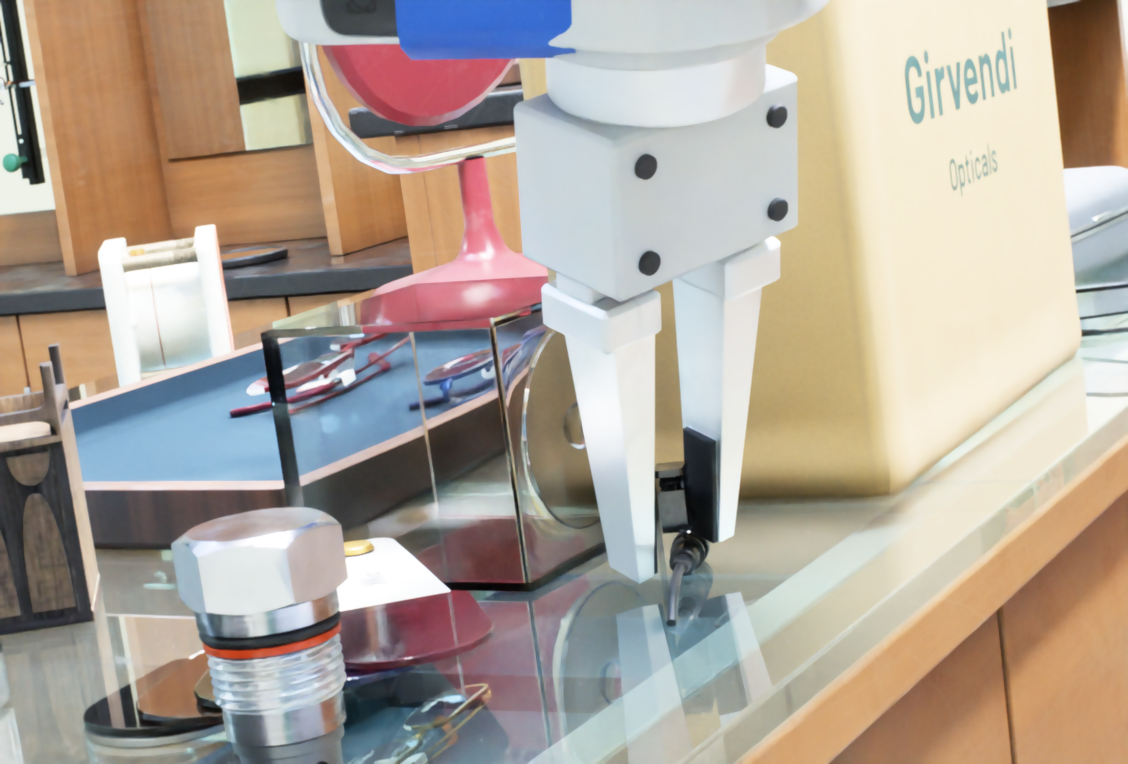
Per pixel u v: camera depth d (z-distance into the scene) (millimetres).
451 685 1287
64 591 695
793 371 729
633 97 570
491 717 1266
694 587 1402
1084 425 835
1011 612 742
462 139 1509
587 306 600
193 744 2959
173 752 2977
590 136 574
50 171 3017
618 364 608
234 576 471
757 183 604
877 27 728
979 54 819
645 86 569
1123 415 842
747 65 577
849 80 705
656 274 592
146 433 974
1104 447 796
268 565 470
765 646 621
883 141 728
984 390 805
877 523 735
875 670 604
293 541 471
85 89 3057
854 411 722
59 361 729
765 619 647
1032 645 759
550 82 588
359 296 2705
